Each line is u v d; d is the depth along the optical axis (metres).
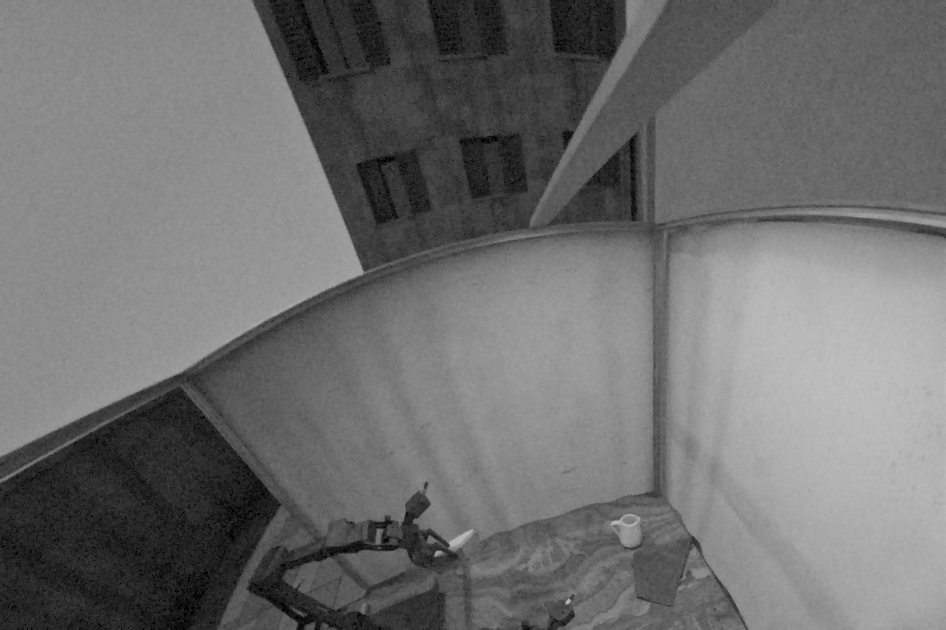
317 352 0.370
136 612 1.208
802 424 0.440
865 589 0.447
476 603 0.913
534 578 0.963
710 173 0.367
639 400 0.862
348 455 0.595
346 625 0.628
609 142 0.100
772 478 0.571
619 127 0.082
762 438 0.544
